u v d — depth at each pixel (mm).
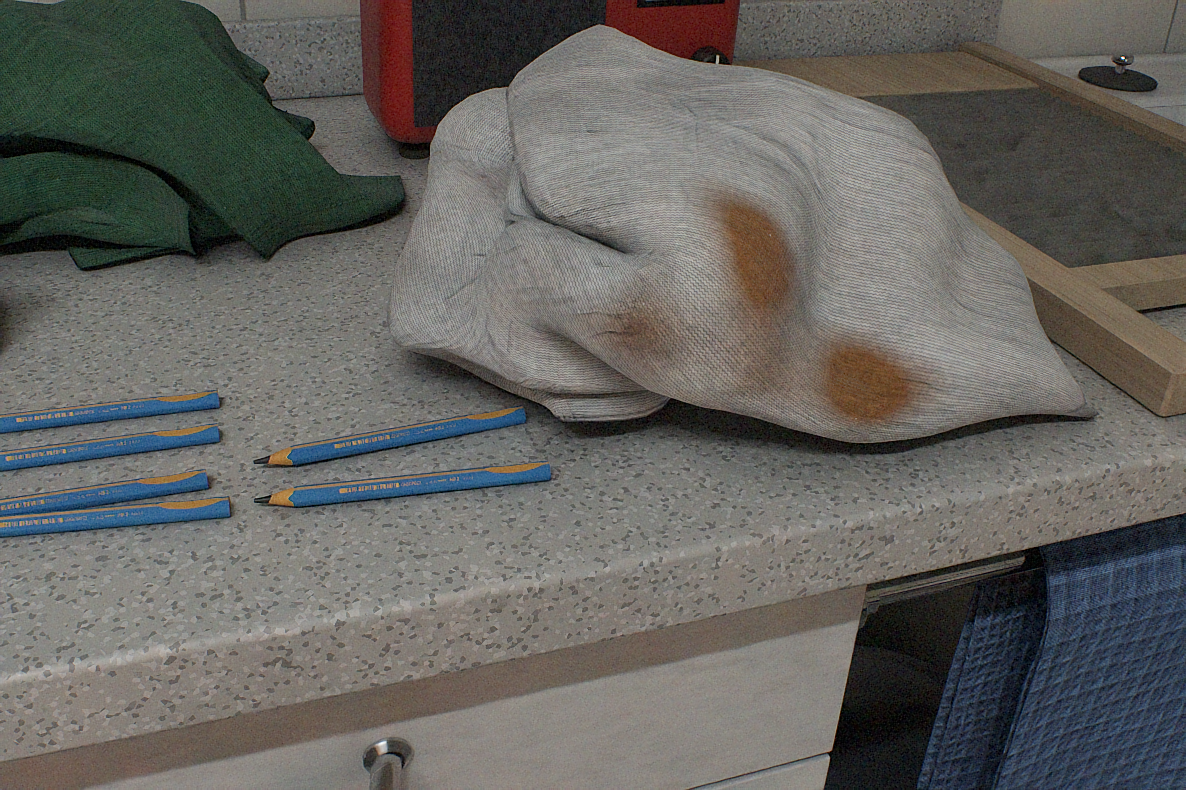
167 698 378
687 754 547
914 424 465
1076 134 841
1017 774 640
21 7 637
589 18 757
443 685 472
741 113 482
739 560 436
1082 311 559
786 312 436
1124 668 628
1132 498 500
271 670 387
